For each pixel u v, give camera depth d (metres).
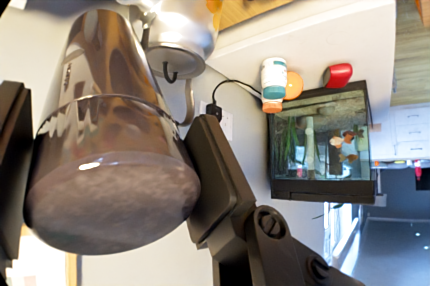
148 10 0.257
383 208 6.615
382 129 3.076
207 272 0.553
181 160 0.058
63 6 0.313
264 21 0.479
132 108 0.061
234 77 0.645
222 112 0.636
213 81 0.625
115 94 0.063
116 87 0.066
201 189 0.073
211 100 0.612
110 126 0.052
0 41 0.240
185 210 0.071
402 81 2.232
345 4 0.378
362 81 0.619
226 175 0.064
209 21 0.288
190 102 0.378
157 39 0.271
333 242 2.969
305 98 0.716
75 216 0.052
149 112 0.065
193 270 0.514
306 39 0.451
